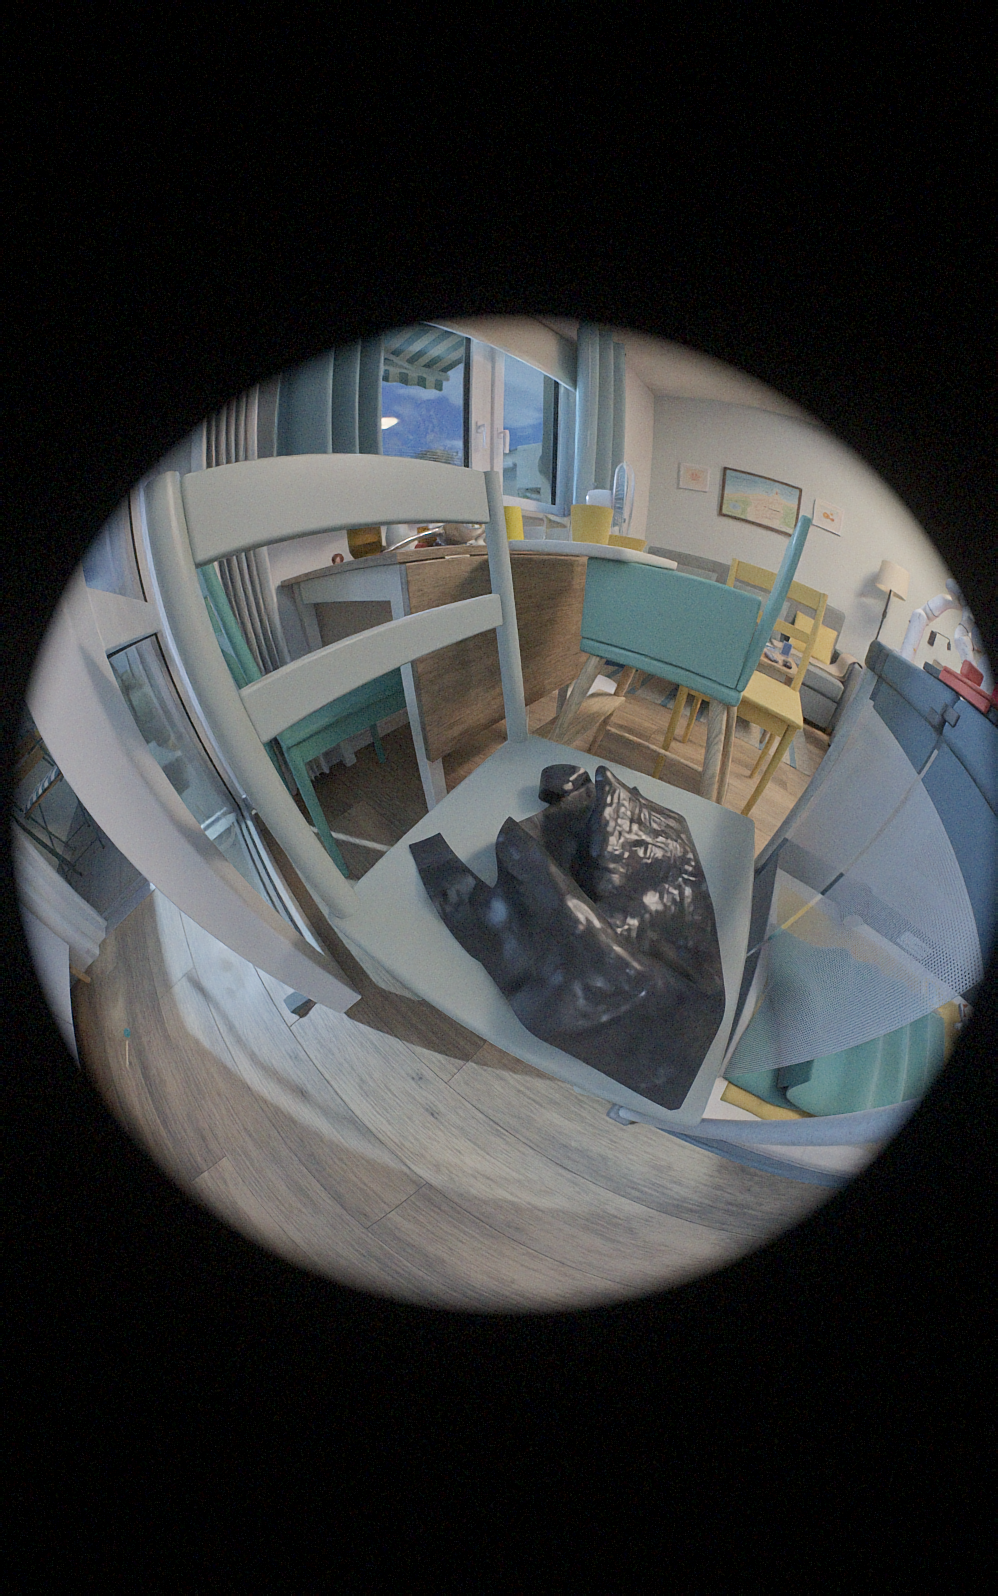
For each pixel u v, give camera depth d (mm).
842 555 1178
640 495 1865
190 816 267
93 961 454
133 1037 365
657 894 318
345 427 373
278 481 109
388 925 296
